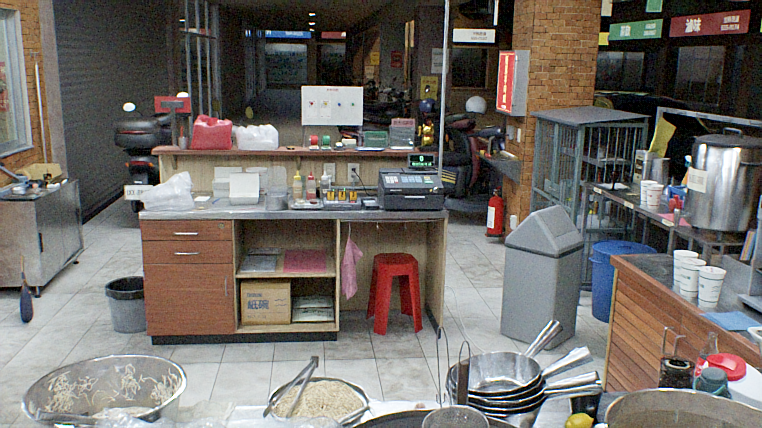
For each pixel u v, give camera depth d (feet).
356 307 15.256
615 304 10.174
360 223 14.809
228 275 12.822
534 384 5.380
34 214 15.081
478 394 5.299
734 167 8.940
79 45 22.881
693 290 8.395
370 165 14.531
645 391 4.603
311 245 14.812
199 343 13.314
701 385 4.824
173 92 37.322
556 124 17.044
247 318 13.383
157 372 5.554
